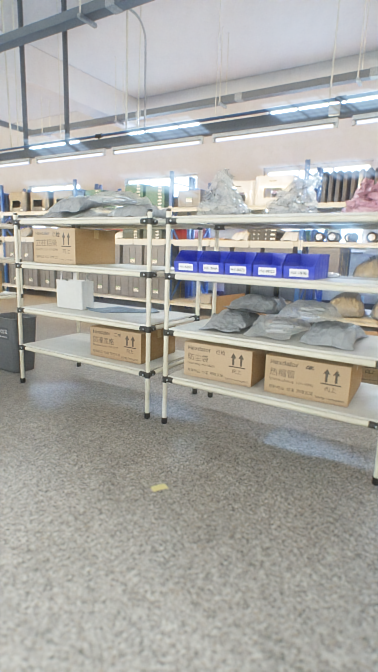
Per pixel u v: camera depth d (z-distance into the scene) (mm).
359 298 5623
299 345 2076
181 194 6480
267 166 8609
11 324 3340
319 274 2050
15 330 3357
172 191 6596
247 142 8756
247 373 2299
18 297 3086
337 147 7870
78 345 3162
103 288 7595
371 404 2101
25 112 5764
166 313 2410
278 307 2380
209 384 2341
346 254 5689
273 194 6516
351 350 2002
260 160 8667
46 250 2981
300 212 6186
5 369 3496
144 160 10153
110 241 3144
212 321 2428
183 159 9596
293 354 2056
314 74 7900
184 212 7154
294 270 2023
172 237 6754
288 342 2138
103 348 2827
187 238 7231
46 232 2955
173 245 7034
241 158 8873
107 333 2790
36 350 3065
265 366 2223
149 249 2409
